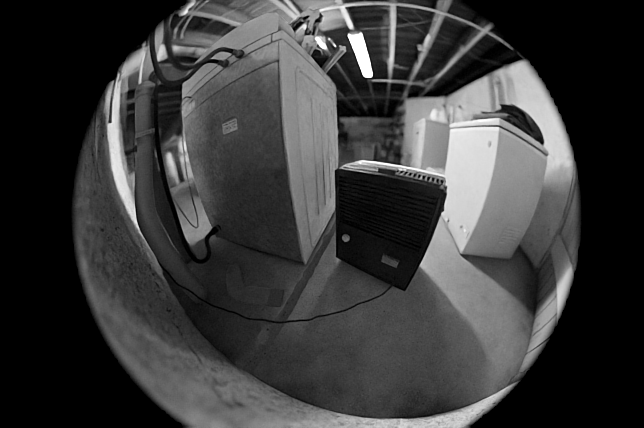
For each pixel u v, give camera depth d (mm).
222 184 547
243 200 550
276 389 229
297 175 474
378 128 6571
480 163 512
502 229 472
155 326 93
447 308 430
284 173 434
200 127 431
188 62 513
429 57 926
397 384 227
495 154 367
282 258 705
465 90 1111
